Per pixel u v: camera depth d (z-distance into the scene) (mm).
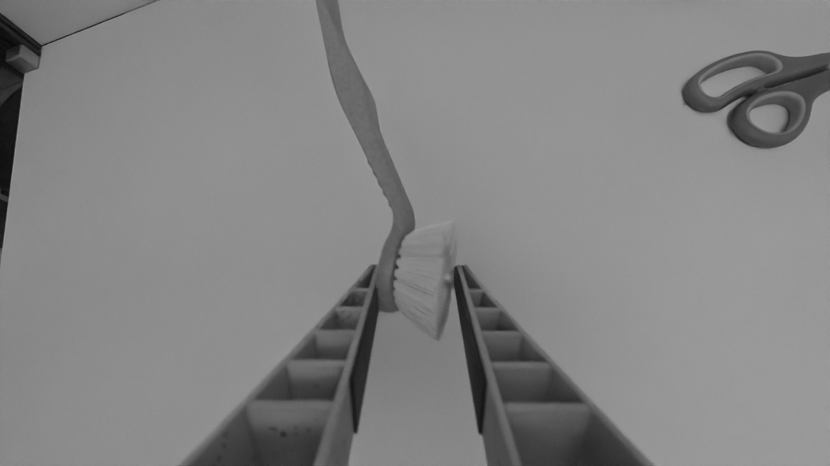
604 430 66
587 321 211
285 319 237
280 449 73
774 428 180
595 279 219
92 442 223
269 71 331
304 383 83
